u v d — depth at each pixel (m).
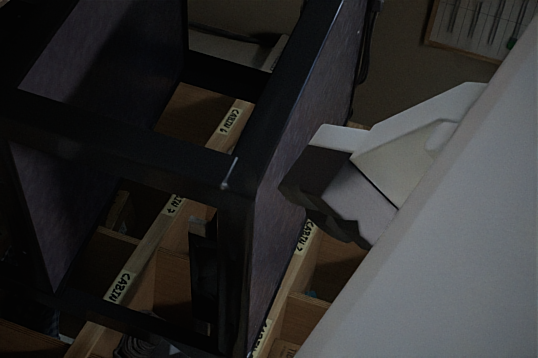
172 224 2.157
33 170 1.472
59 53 1.432
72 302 1.733
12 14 2.178
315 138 0.168
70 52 1.470
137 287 2.030
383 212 0.161
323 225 0.172
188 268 2.090
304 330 2.087
